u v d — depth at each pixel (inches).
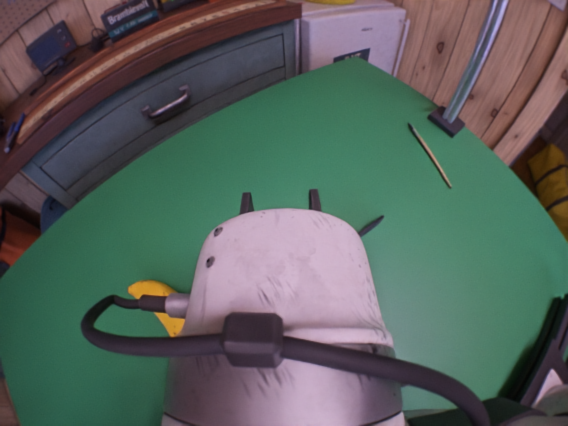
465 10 18.12
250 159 13.10
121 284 10.09
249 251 3.12
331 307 2.54
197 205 11.92
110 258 10.78
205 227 11.29
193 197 12.17
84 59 17.48
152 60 14.31
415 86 34.82
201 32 14.83
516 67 17.05
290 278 2.77
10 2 8.22
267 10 16.18
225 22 15.25
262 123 14.48
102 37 20.91
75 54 20.44
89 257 10.86
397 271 9.62
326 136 13.59
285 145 13.43
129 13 16.45
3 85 16.16
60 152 14.60
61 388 7.14
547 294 7.56
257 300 2.60
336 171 12.34
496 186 11.24
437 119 13.48
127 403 7.27
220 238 3.52
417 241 10.18
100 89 13.21
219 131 14.43
